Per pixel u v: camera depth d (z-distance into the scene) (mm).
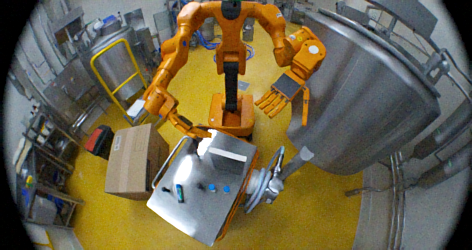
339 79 498
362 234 892
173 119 414
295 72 386
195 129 503
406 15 212
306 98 384
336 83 522
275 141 1750
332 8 4692
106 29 783
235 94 1179
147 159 1011
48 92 631
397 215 548
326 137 719
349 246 909
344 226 1077
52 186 589
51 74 656
